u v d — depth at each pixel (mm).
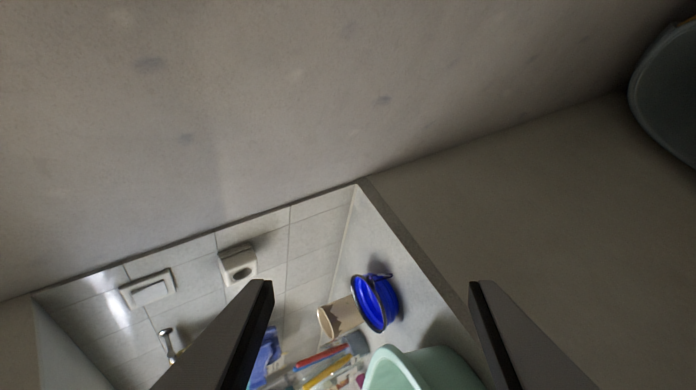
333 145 766
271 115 642
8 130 486
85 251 671
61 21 432
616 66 1063
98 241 668
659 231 870
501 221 851
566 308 743
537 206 885
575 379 69
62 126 508
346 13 575
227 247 830
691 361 709
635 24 958
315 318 1357
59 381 680
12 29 421
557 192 915
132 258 729
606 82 1102
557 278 779
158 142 583
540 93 988
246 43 536
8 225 575
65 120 504
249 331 85
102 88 495
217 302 972
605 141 1032
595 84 1082
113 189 607
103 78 488
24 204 562
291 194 815
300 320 1307
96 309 778
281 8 525
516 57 839
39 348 641
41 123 495
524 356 74
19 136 496
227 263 812
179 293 869
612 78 1101
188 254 787
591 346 705
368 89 702
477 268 776
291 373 1582
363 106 727
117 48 471
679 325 746
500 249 808
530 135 1027
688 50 972
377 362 772
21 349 630
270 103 624
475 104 892
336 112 706
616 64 1055
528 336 78
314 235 960
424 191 885
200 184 679
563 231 849
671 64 989
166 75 518
